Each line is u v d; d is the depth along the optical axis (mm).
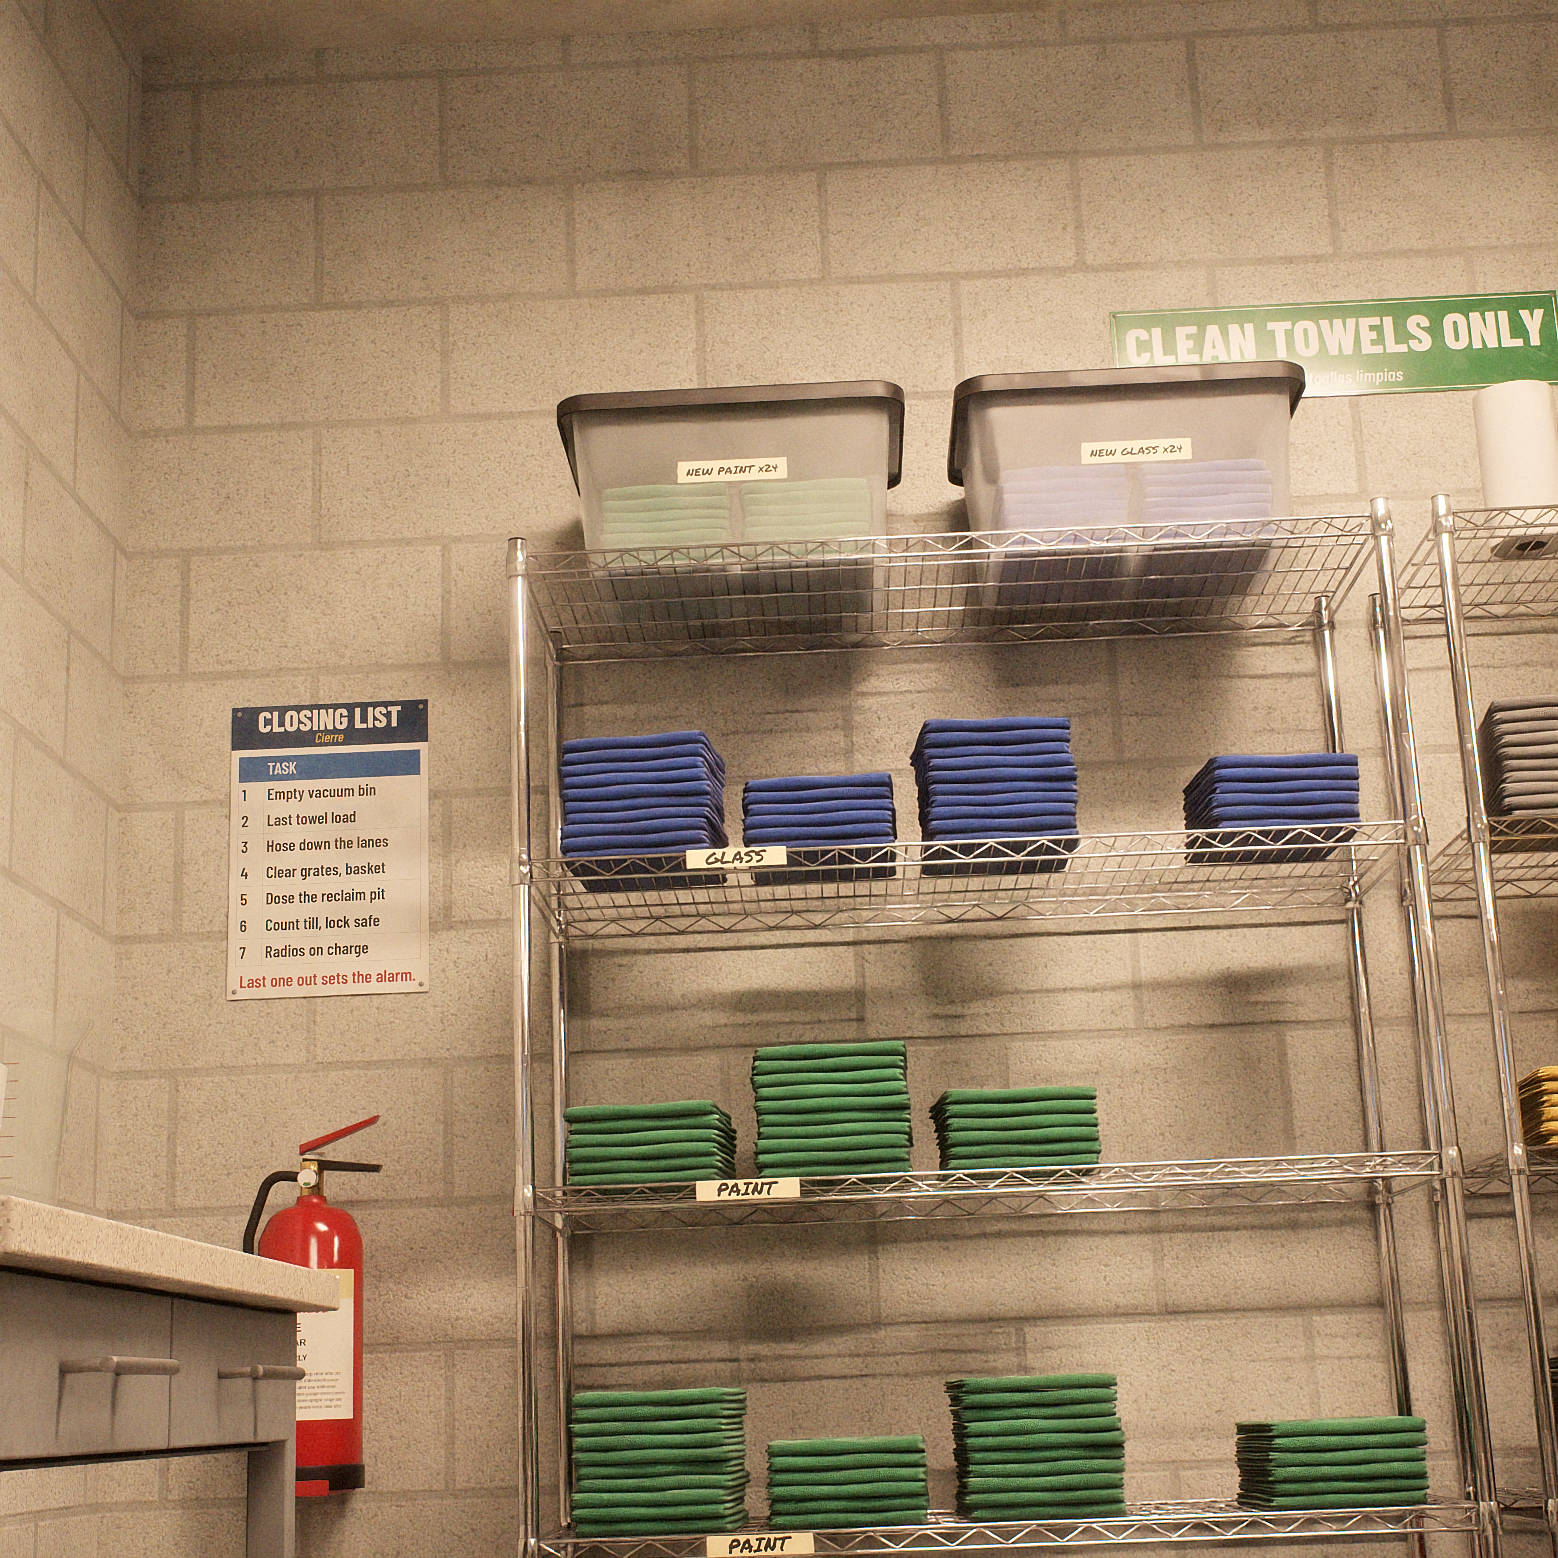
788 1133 3115
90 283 3651
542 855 3640
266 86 3980
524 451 3804
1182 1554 3361
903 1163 3100
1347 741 3645
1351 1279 3447
